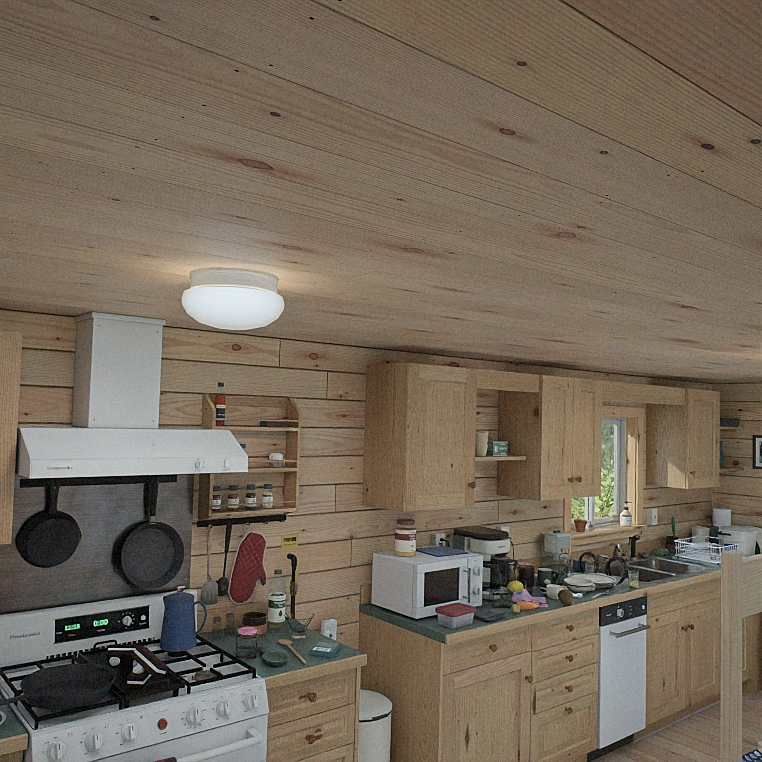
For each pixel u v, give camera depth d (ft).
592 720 12.470
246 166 3.352
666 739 13.826
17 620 8.294
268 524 10.694
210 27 2.149
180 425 9.926
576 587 12.694
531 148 3.030
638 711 13.307
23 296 7.513
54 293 7.256
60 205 4.088
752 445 18.496
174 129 2.936
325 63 2.349
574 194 3.626
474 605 11.544
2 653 8.164
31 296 7.497
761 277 5.503
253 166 3.350
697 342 9.924
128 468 7.896
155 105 2.710
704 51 2.205
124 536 9.336
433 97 2.575
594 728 12.502
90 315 8.532
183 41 2.241
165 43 2.250
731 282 5.727
